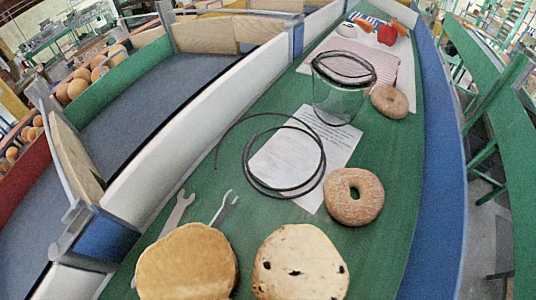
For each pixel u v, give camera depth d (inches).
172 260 5.56
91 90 19.50
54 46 180.19
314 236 6.76
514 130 22.40
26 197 13.50
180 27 24.98
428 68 15.72
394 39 20.13
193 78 21.70
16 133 19.08
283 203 10.37
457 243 4.90
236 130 13.67
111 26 219.02
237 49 23.70
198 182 11.36
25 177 13.43
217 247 6.62
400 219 9.16
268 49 14.17
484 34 73.74
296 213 9.99
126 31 33.78
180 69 24.34
